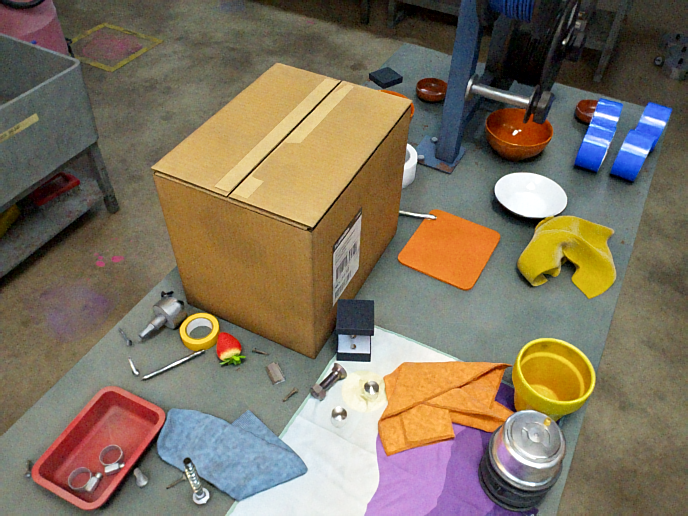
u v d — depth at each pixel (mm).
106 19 3568
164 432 783
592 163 1190
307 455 790
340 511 741
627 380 1887
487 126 1221
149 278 2141
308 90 903
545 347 822
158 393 851
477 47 1063
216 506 742
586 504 1611
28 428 809
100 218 2354
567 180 1212
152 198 2445
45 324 1988
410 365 868
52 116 1912
